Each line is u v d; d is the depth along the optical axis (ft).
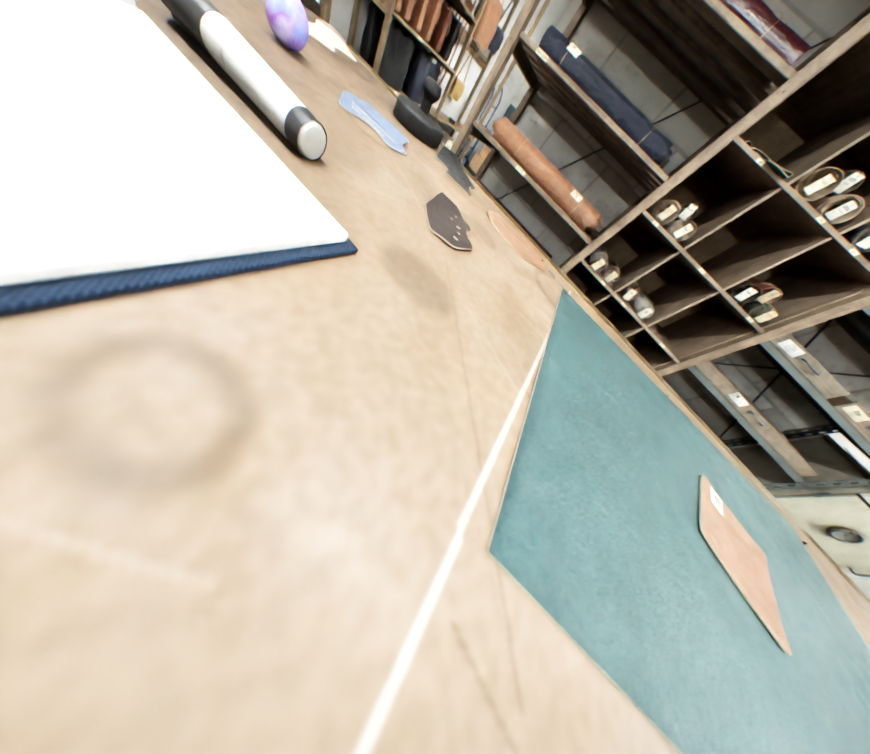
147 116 0.277
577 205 4.163
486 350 0.454
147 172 0.241
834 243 2.894
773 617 0.492
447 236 0.619
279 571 0.167
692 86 3.829
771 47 2.651
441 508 0.251
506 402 0.404
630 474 0.497
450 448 0.295
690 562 0.446
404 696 0.168
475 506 0.273
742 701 0.334
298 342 0.261
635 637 0.293
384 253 0.439
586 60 3.456
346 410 0.251
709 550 0.509
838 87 2.873
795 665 0.456
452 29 7.507
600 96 3.482
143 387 0.178
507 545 0.265
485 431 0.343
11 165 0.183
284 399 0.224
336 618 0.170
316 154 0.465
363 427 0.251
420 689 0.174
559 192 4.214
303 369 0.249
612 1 3.767
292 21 0.669
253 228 0.275
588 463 0.435
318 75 0.758
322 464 0.214
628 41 4.061
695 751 0.258
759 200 3.019
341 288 0.336
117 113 0.257
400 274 0.432
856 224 2.728
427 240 0.563
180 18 0.427
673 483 0.588
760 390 5.063
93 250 0.183
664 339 4.660
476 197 1.044
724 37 2.787
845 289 3.112
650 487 0.514
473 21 7.602
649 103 4.225
